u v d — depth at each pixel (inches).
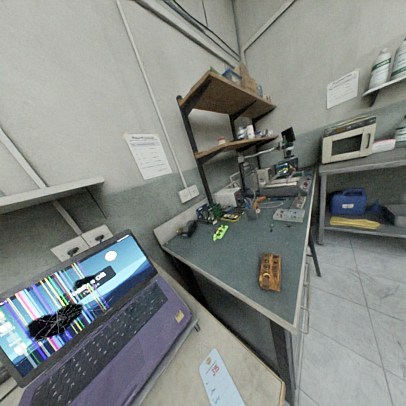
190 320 11.56
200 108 32.92
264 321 17.76
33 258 16.26
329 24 38.30
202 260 19.84
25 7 15.33
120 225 23.33
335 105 44.42
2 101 14.39
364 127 35.66
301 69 45.79
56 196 14.57
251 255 17.76
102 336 12.02
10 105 14.76
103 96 21.02
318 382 22.75
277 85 51.82
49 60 16.78
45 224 16.90
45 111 16.65
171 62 30.24
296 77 47.45
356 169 33.81
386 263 36.95
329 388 21.92
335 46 39.29
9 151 14.80
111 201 22.22
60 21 17.38
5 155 14.61
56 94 17.30
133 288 15.66
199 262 19.62
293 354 16.96
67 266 13.21
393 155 33.09
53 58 17.02
